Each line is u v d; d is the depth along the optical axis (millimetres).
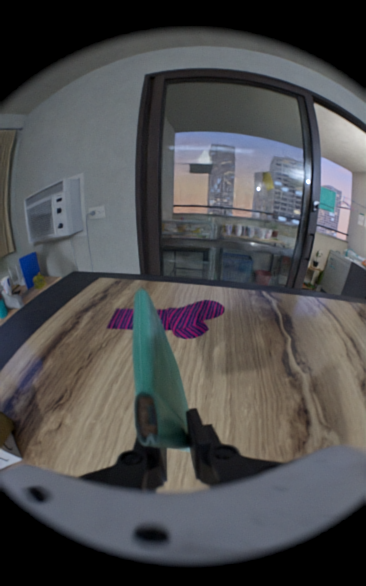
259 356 331
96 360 305
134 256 913
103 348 337
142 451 53
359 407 167
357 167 1167
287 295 570
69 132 505
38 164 601
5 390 167
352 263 1137
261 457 151
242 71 247
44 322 391
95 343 347
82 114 439
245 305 507
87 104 395
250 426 201
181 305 500
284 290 611
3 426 83
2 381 180
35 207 662
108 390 250
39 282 834
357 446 98
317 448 136
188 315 445
